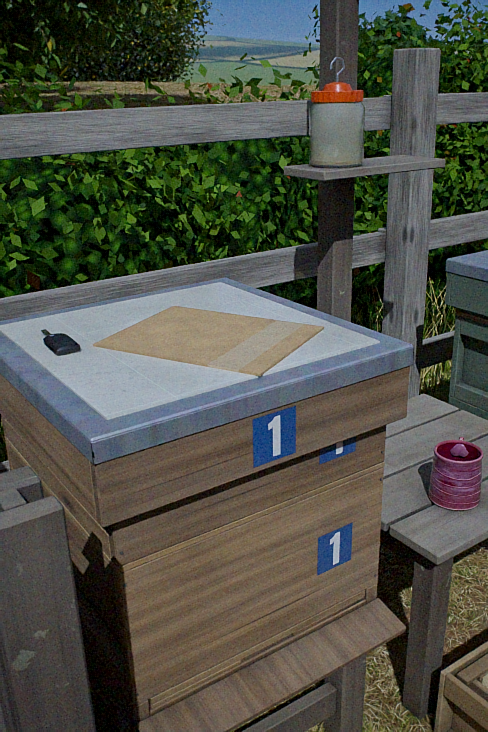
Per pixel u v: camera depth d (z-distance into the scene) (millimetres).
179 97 9179
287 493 1044
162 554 945
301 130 1829
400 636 1651
